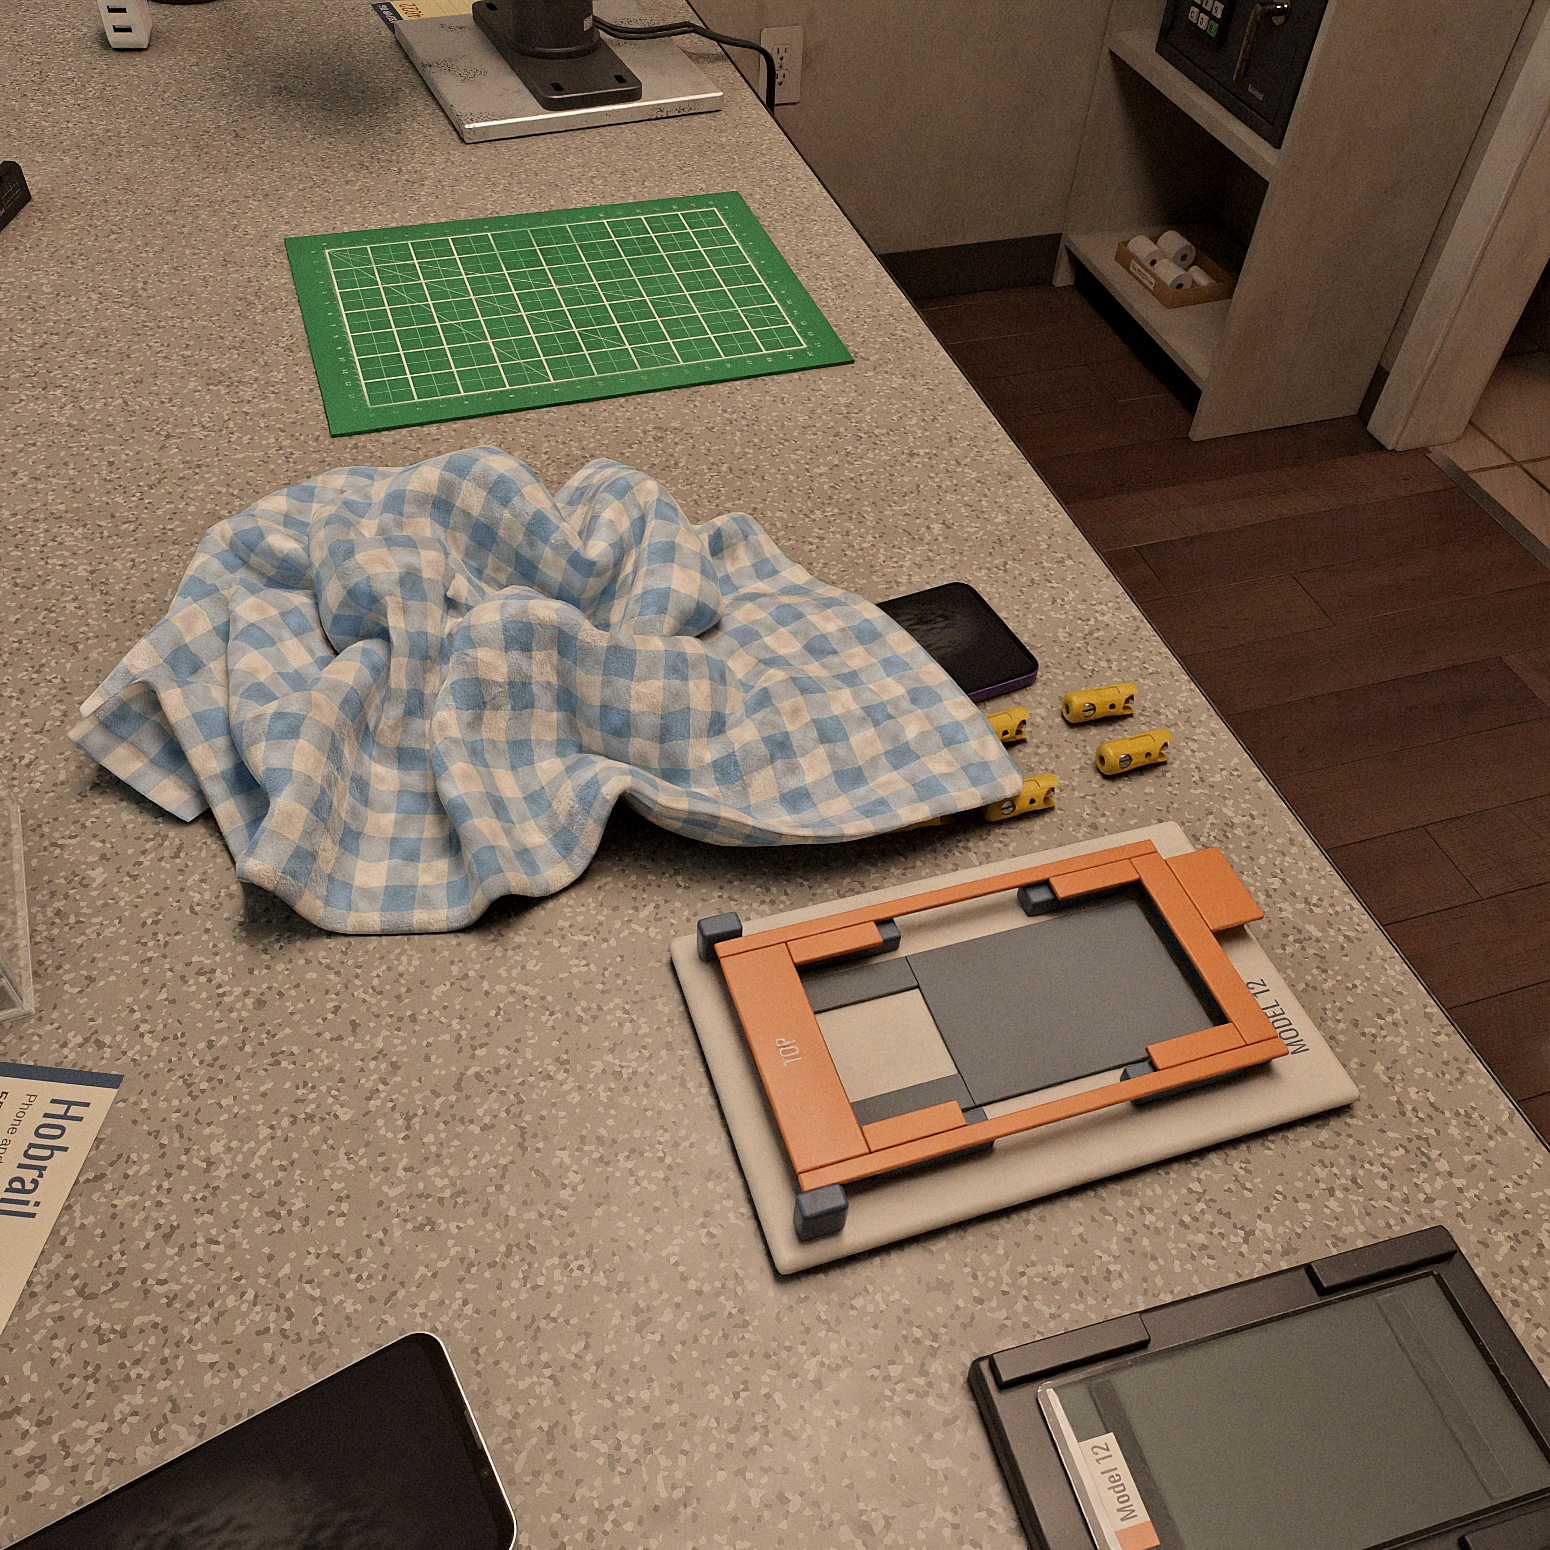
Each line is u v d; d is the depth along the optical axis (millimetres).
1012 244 2680
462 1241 454
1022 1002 513
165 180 928
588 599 625
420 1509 392
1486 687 2035
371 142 983
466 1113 485
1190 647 2061
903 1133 462
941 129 2467
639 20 1125
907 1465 416
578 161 981
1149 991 520
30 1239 447
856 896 545
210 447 735
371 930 531
